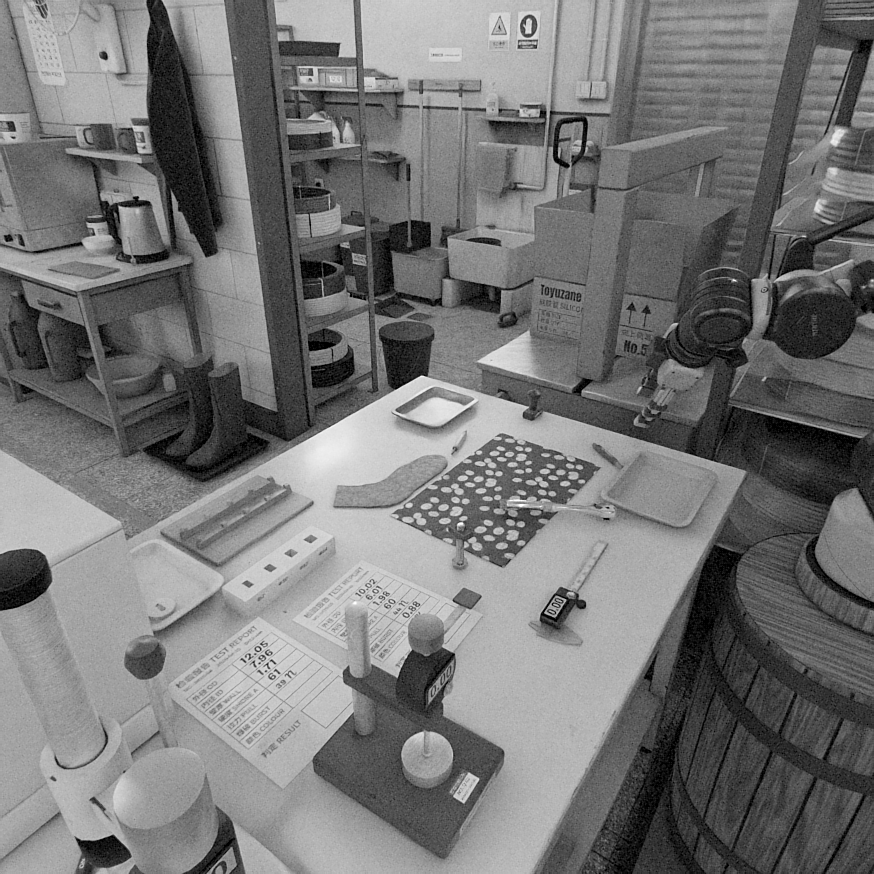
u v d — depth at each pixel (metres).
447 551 1.008
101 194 2.851
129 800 0.384
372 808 0.642
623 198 1.412
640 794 1.484
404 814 0.623
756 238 1.189
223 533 1.025
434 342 3.916
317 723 0.741
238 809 0.656
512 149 4.212
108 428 2.963
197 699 0.769
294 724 0.740
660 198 1.931
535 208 1.760
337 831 0.638
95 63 2.592
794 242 0.844
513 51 4.010
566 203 1.903
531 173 4.248
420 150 4.546
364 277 4.626
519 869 0.609
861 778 0.871
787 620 0.939
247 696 0.773
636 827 1.419
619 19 3.613
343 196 5.223
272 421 2.878
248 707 0.760
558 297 1.815
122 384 2.789
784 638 0.909
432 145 4.586
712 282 0.823
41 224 2.716
